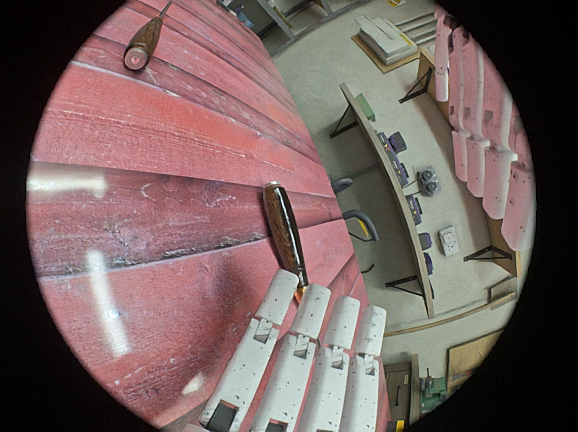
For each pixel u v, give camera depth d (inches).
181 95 5.46
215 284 4.25
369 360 2.65
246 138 8.12
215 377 2.96
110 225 2.66
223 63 9.14
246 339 2.56
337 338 2.87
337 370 2.37
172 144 4.62
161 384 2.03
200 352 3.07
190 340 3.05
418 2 22.98
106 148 2.91
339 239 13.90
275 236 6.51
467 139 2.15
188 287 3.63
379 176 37.04
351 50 37.51
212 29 9.92
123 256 2.70
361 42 35.19
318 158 18.05
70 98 2.06
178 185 4.41
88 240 2.19
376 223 37.68
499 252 19.00
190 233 4.24
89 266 2.05
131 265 2.77
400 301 33.90
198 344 3.14
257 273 5.62
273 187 6.75
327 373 2.30
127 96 3.57
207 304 3.82
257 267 5.72
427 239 24.31
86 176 2.41
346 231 16.61
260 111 10.70
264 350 2.47
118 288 2.38
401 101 32.56
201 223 4.64
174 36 5.95
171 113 4.87
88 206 2.35
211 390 2.69
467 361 20.00
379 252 37.24
